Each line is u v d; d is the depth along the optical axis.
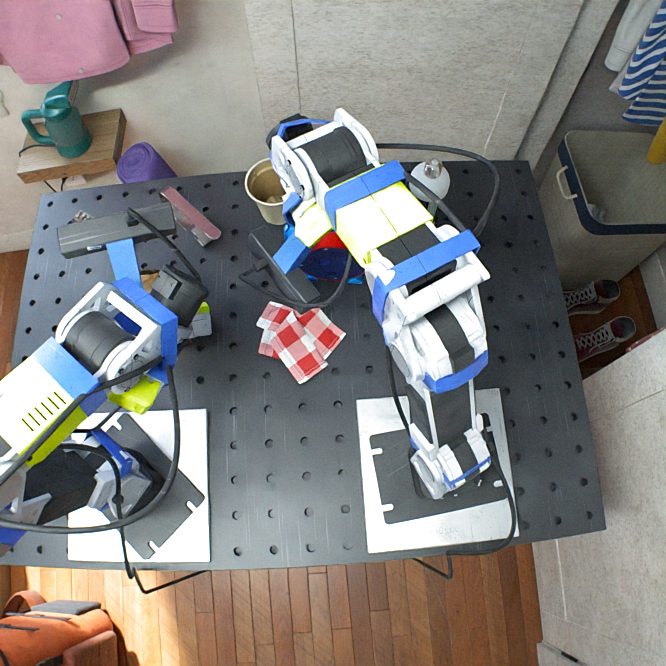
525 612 1.407
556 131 1.498
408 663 1.357
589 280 1.693
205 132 1.388
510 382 0.782
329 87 1.136
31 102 1.167
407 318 0.388
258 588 1.426
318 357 0.781
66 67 0.878
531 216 0.889
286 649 1.366
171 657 1.345
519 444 0.749
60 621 1.116
